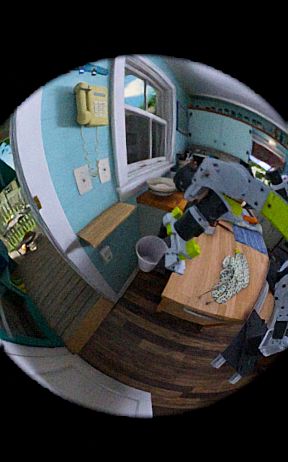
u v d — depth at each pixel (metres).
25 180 0.160
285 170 0.618
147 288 1.232
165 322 0.941
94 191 0.450
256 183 0.089
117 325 0.914
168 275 1.343
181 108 0.741
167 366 0.560
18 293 0.643
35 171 0.177
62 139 0.204
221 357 0.143
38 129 0.102
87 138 0.282
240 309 0.272
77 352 0.592
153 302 1.111
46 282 1.158
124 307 1.067
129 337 0.824
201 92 0.525
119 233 0.768
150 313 1.021
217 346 0.624
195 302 0.333
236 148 1.053
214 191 0.180
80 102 0.127
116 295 1.042
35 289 1.032
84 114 0.170
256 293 0.296
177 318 0.962
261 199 0.091
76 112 0.166
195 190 0.202
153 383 0.396
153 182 0.822
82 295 1.123
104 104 0.195
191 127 1.218
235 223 0.619
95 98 0.150
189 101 0.868
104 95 0.160
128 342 0.782
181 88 0.483
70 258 0.428
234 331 0.692
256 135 0.689
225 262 0.427
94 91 0.119
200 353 0.616
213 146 1.285
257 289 0.308
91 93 0.120
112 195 0.568
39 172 0.191
